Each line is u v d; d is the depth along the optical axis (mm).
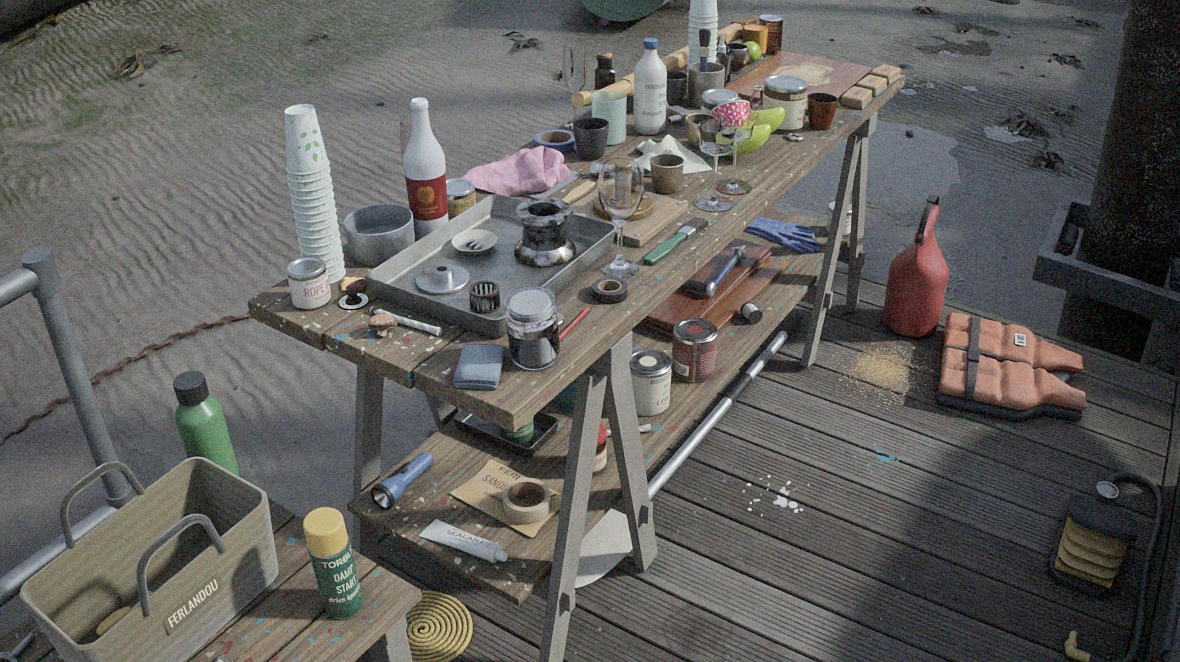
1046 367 2729
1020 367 2696
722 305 2650
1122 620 1964
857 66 2781
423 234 1897
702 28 2413
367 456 2092
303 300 1682
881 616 2057
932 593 2102
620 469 1940
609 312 1664
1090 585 2039
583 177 2141
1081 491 2353
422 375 1525
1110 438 2531
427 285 1734
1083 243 3656
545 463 2140
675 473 2499
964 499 2361
